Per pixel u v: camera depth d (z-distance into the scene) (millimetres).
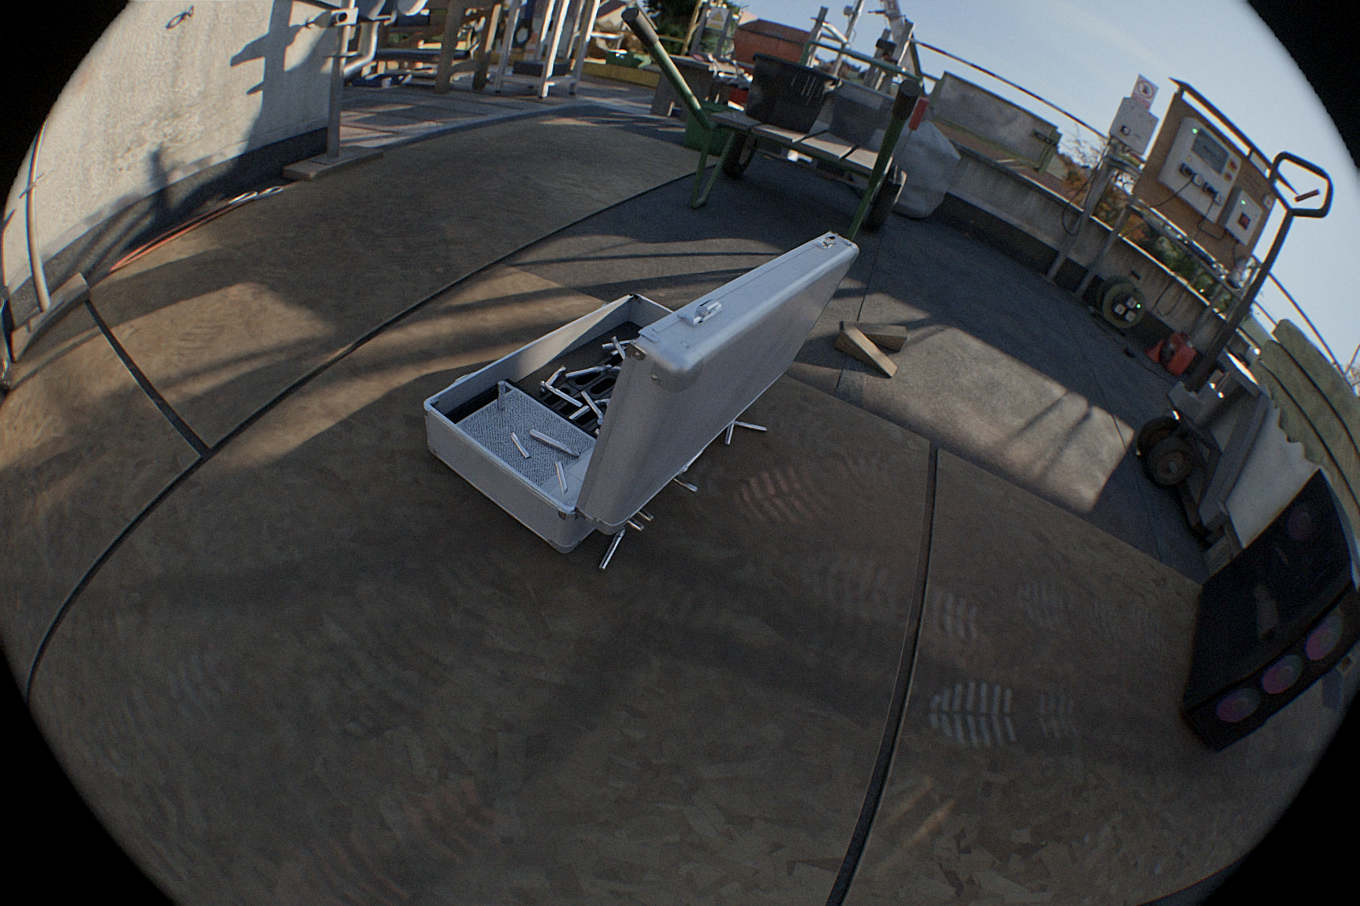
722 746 510
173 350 689
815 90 1395
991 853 421
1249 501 880
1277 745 485
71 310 644
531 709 494
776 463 861
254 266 933
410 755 415
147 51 492
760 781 484
